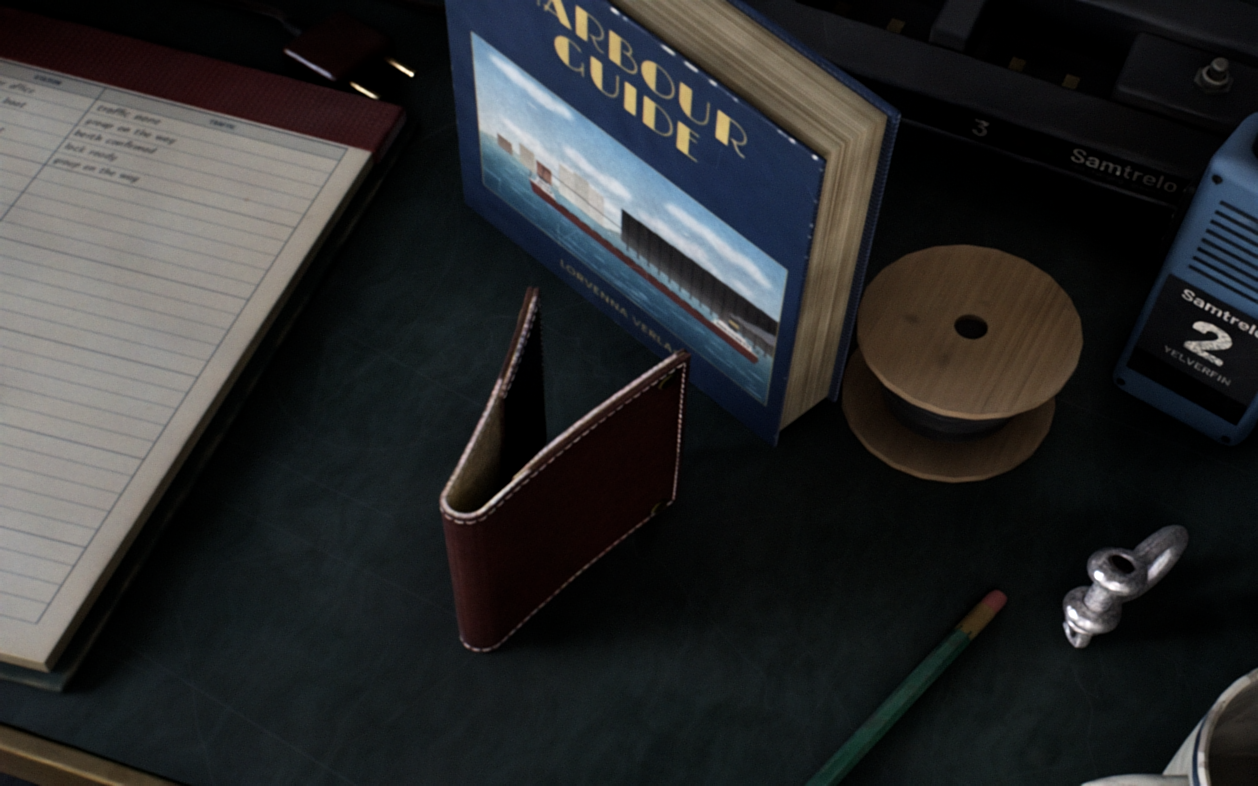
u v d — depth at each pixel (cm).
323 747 60.2
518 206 70.9
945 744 63.9
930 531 68.8
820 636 65.5
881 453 70.0
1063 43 81.8
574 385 70.0
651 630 64.6
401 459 66.9
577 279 71.7
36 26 74.1
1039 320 68.8
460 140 70.6
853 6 81.7
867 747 62.8
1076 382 74.0
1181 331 68.8
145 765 58.9
